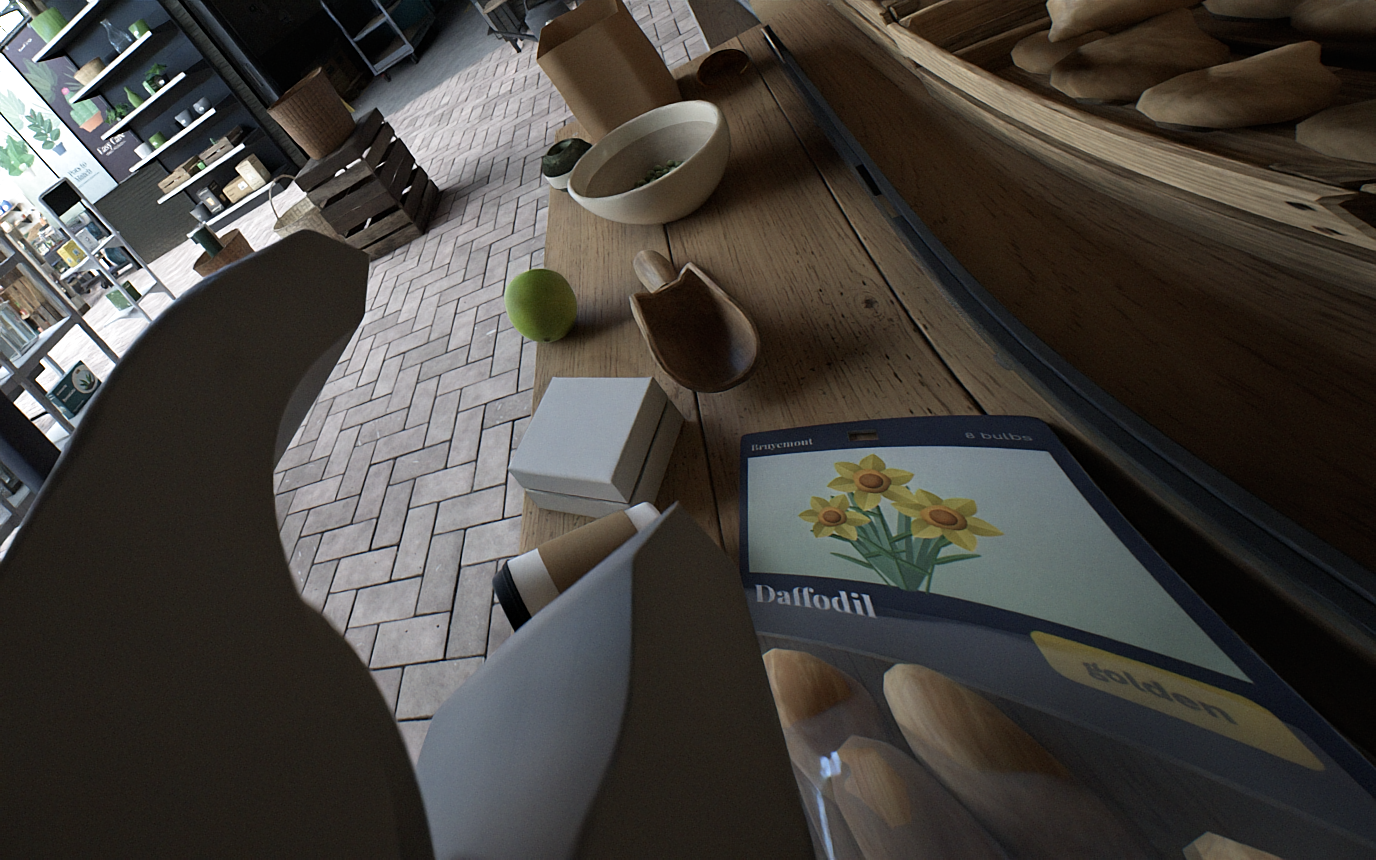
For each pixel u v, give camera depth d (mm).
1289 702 312
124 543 79
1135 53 504
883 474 400
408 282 3184
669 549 114
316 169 3533
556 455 509
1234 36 543
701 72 951
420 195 3719
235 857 65
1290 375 387
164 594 77
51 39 6819
